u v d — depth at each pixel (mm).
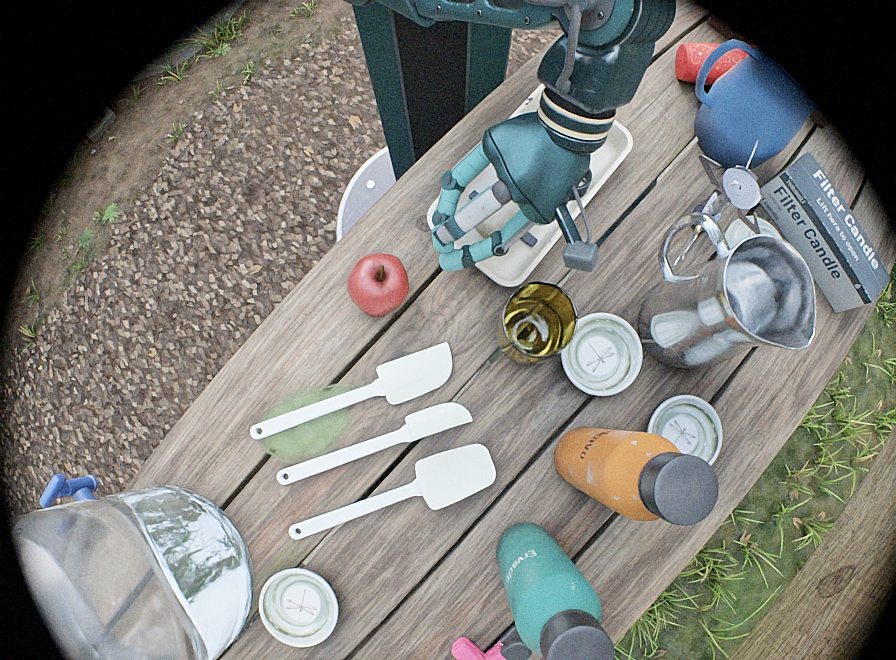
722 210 494
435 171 488
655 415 466
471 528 498
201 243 1274
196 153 1277
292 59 1286
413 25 519
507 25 260
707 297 352
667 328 419
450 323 486
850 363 1308
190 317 1270
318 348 483
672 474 261
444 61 583
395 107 708
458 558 484
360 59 1290
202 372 1270
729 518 1296
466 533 500
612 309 490
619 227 491
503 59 562
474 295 487
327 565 481
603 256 490
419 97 673
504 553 428
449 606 483
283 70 1285
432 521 484
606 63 230
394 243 486
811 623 289
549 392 488
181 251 1272
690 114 495
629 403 489
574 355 479
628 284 491
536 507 486
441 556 485
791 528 1299
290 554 480
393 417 484
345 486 482
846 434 1294
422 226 487
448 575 483
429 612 482
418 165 488
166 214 1273
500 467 486
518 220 380
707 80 468
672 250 492
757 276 384
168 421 1266
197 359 1270
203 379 1270
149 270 1269
